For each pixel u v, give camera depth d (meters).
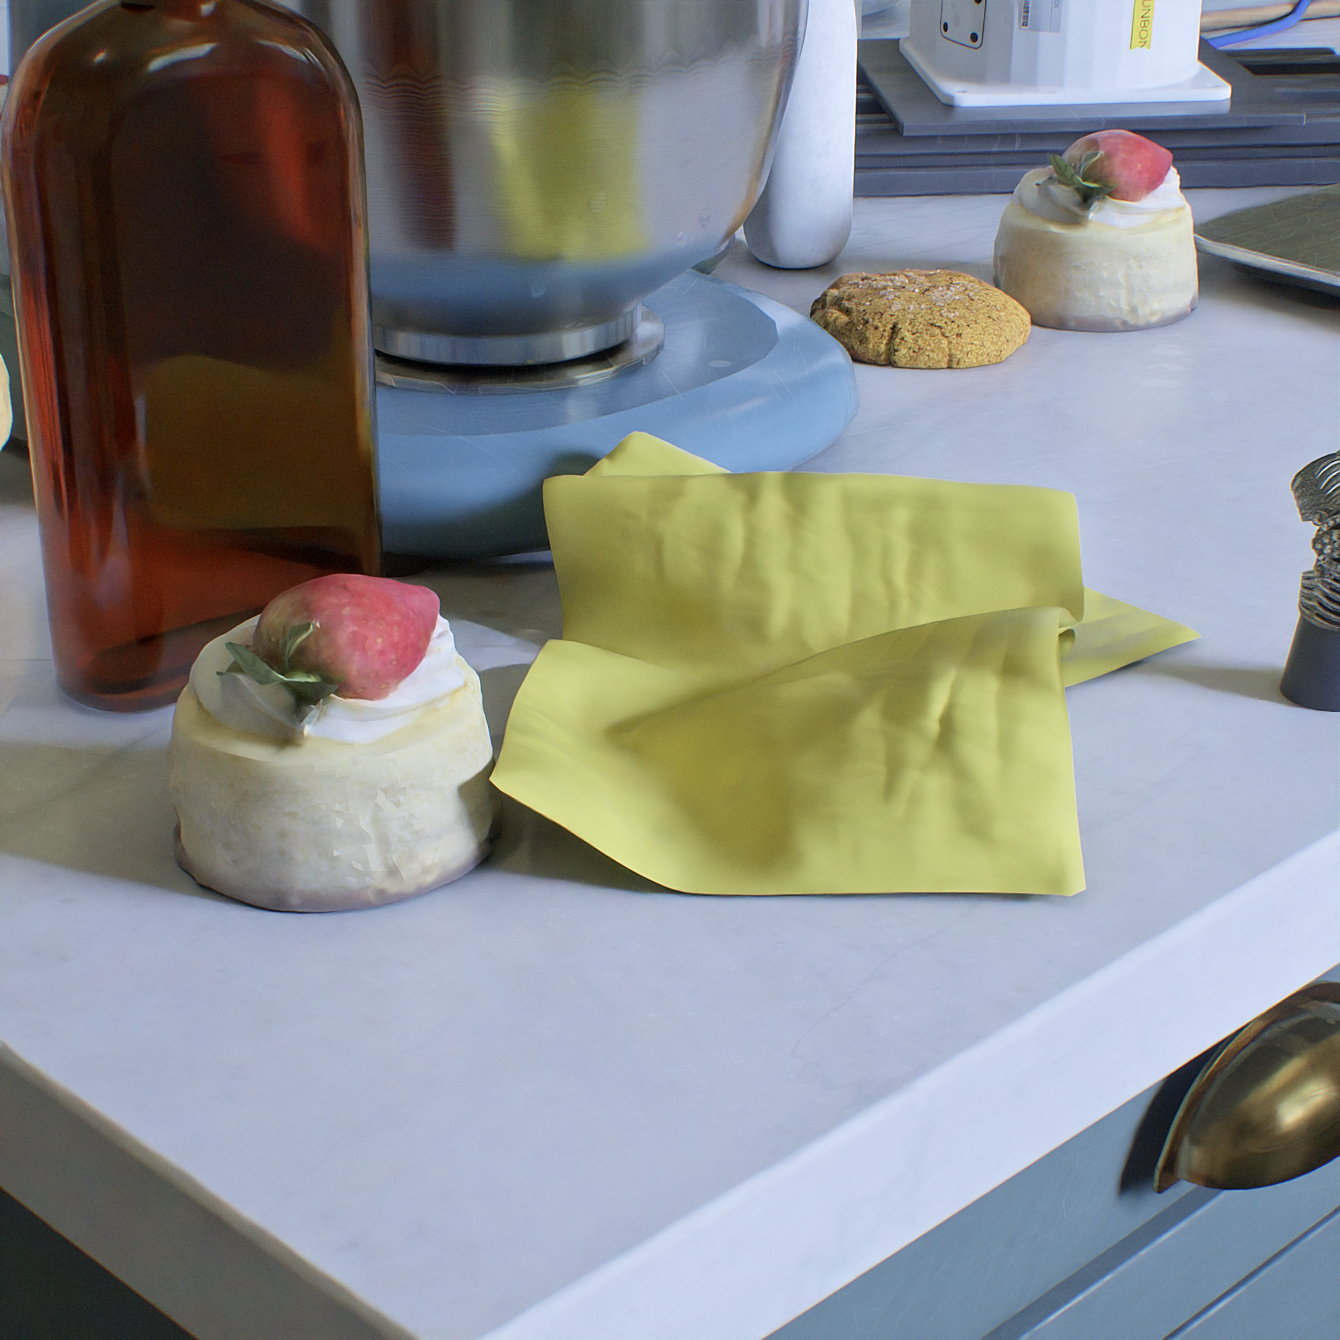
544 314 0.822
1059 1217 0.726
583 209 0.782
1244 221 1.087
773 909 0.617
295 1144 0.533
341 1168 0.526
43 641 0.756
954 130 1.166
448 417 0.818
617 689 0.704
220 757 0.611
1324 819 0.656
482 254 0.785
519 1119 0.541
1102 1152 0.732
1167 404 0.937
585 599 0.747
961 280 1.010
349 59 0.754
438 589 0.789
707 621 0.731
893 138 1.180
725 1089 0.550
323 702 0.607
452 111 0.757
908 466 0.882
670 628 0.737
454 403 0.830
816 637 0.722
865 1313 0.672
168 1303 0.542
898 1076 0.554
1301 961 0.654
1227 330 1.014
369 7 0.747
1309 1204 0.816
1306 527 0.832
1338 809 0.661
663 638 0.737
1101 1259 0.746
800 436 0.851
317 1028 0.572
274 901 0.615
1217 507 0.847
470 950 0.601
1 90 1.308
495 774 0.623
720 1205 0.516
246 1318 0.520
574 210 0.781
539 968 0.594
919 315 0.977
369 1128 0.538
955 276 1.019
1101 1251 0.749
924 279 1.008
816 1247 0.541
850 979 0.589
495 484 0.788
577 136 0.767
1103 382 0.959
